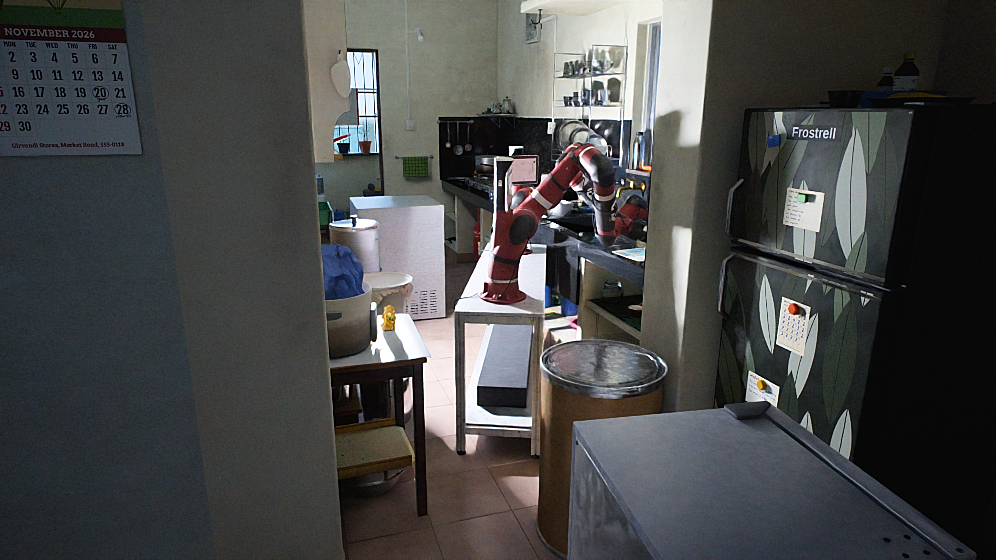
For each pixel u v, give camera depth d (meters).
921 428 1.574
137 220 1.441
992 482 1.728
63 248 1.409
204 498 1.658
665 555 0.876
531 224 2.607
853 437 1.524
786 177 1.665
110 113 1.362
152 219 1.451
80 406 1.505
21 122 1.316
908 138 1.329
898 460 1.578
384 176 6.251
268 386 1.635
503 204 2.591
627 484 1.043
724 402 1.989
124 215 1.430
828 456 1.130
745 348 1.872
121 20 1.326
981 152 1.395
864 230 1.449
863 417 1.498
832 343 1.563
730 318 1.929
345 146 7.453
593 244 3.303
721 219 1.947
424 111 6.210
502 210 2.597
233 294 1.549
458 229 6.087
